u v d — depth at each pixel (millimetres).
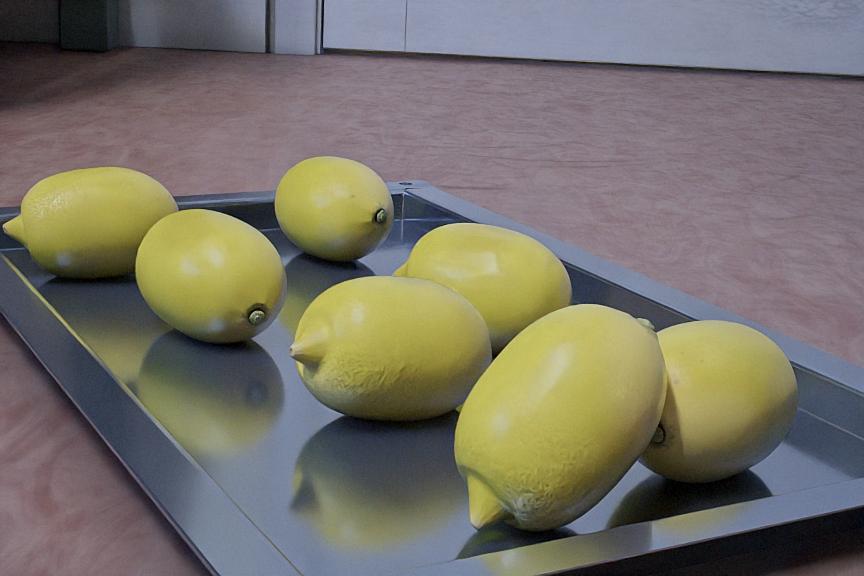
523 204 1029
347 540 491
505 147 1251
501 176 1125
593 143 1291
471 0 1830
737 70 1874
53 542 482
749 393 524
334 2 1839
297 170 845
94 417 536
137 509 510
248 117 1347
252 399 620
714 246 931
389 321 574
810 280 858
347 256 830
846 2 1806
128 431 524
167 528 496
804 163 1240
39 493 519
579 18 1829
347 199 813
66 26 1767
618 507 527
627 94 1614
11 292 688
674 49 1833
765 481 557
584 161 1203
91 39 1770
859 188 1142
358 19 1843
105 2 1760
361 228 816
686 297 732
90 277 785
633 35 1831
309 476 543
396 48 1850
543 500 480
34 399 610
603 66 1863
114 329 706
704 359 523
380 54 1883
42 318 651
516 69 1791
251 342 695
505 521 506
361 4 1838
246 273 665
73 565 466
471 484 494
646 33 1829
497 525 508
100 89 1478
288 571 424
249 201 909
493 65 1821
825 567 489
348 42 1851
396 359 573
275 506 515
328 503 520
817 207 1064
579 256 804
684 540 455
